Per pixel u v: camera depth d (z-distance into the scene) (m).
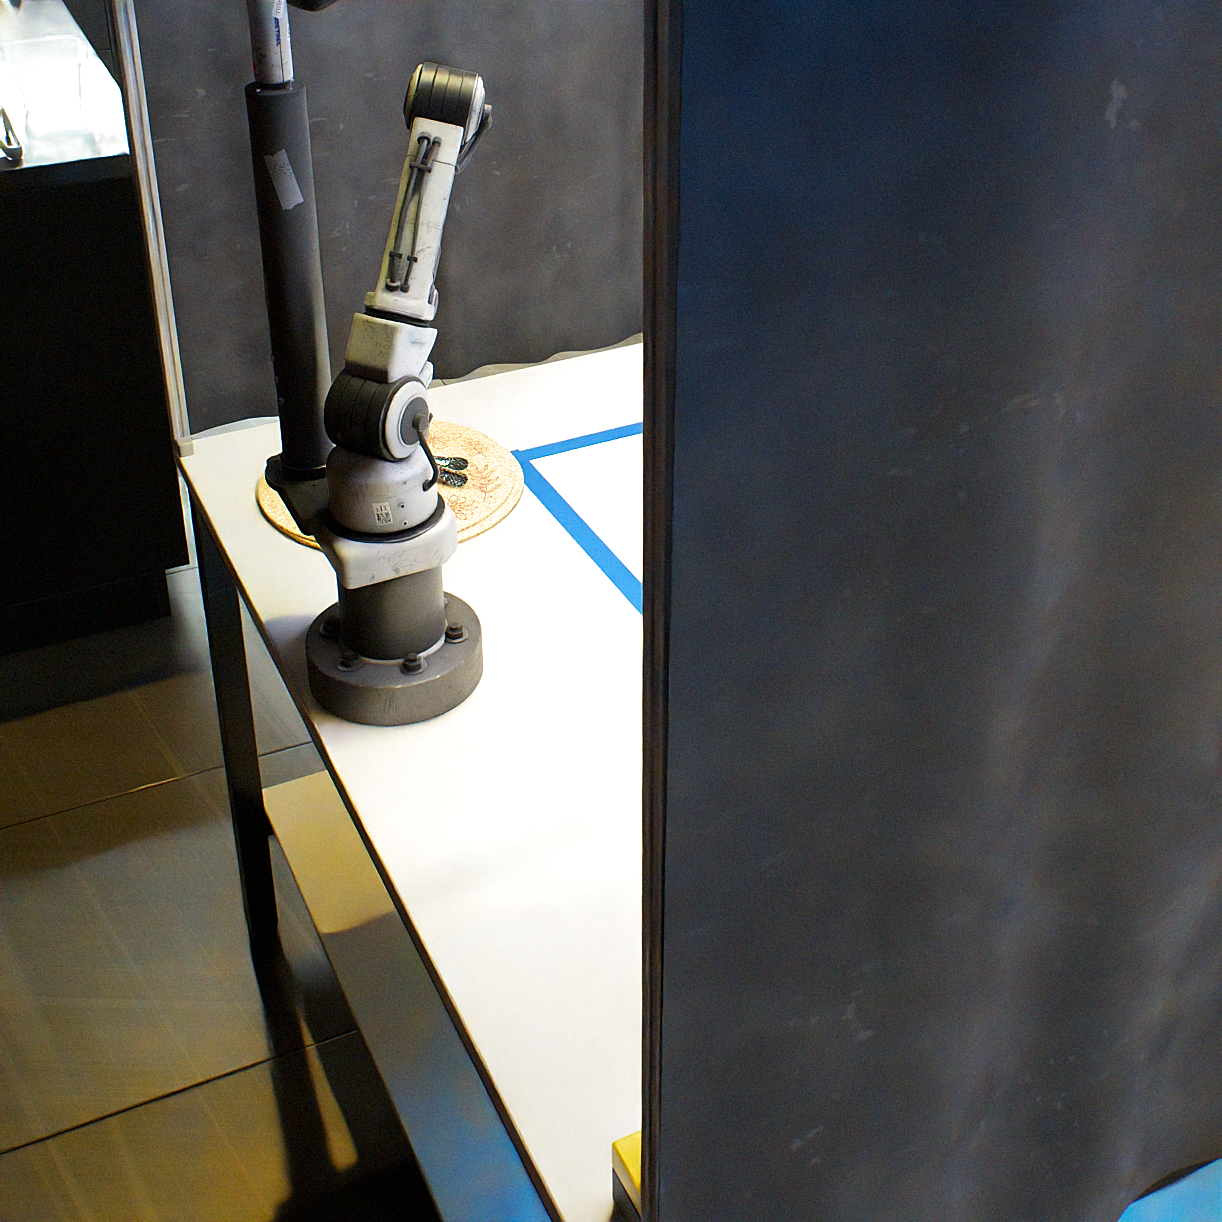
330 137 1.998
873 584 0.773
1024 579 0.802
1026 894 0.925
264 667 2.931
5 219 2.663
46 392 2.805
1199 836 0.957
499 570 1.789
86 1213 1.968
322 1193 1.990
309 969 2.306
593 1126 1.157
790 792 0.810
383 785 1.478
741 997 0.859
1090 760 0.901
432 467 1.502
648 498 0.731
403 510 1.498
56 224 2.701
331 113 1.987
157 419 2.909
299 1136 2.062
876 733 0.810
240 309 2.042
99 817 2.585
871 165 0.681
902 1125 0.934
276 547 1.833
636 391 2.168
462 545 1.835
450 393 2.166
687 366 0.681
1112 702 0.887
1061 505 0.802
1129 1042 1.002
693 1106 0.883
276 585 1.766
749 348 0.693
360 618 1.547
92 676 2.910
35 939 2.358
